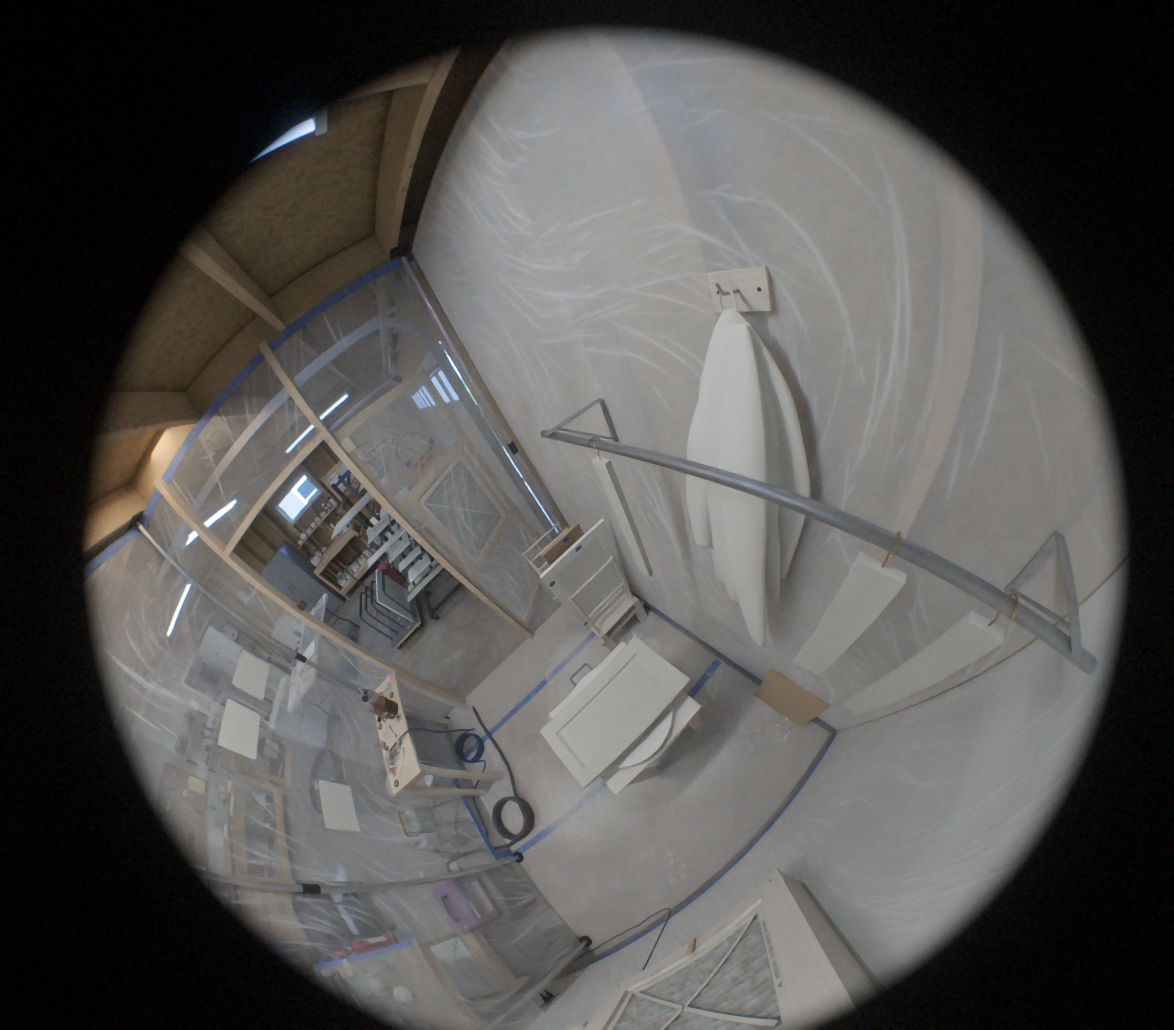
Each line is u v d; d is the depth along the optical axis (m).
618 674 1.043
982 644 0.154
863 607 0.317
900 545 0.222
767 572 0.639
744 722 1.382
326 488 3.701
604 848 1.114
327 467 3.588
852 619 0.349
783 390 0.342
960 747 0.227
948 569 0.177
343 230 0.404
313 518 3.682
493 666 2.232
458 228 0.515
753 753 1.246
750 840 0.923
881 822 0.305
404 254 0.680
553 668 2.053
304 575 3.447
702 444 0.508
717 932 0.295
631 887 0.909
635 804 1.263
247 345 0.447
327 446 3.453
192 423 0.346
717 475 0.398
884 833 0.266
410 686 1.583
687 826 1.092
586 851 1.120
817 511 0.297
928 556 0.196
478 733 1.847
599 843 1.142
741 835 0.959
